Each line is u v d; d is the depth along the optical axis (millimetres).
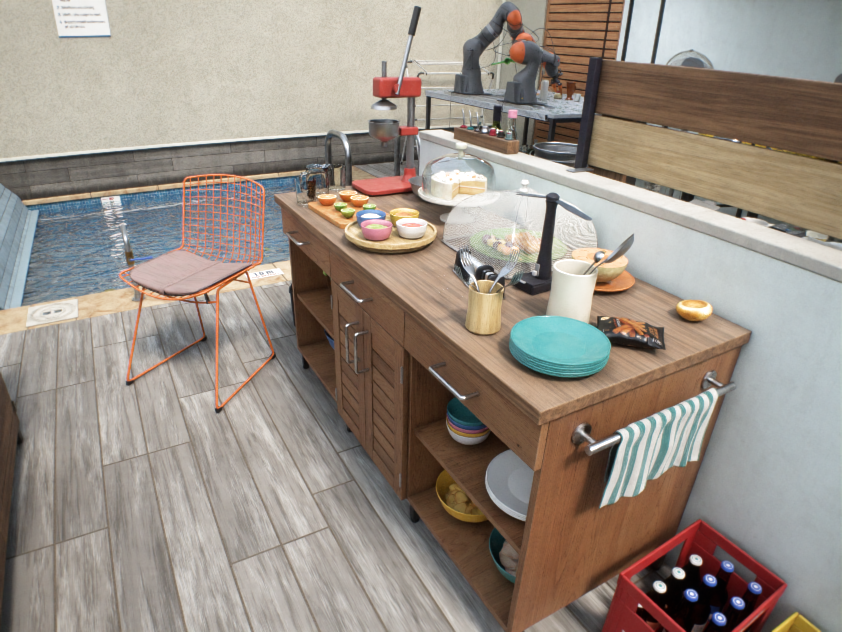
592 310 1271
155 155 5113
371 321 1546
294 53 5326
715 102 1304
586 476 1115
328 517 1702
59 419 2070
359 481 1845
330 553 1582
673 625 1127
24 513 1654
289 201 2001
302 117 5628
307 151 5831
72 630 1329
